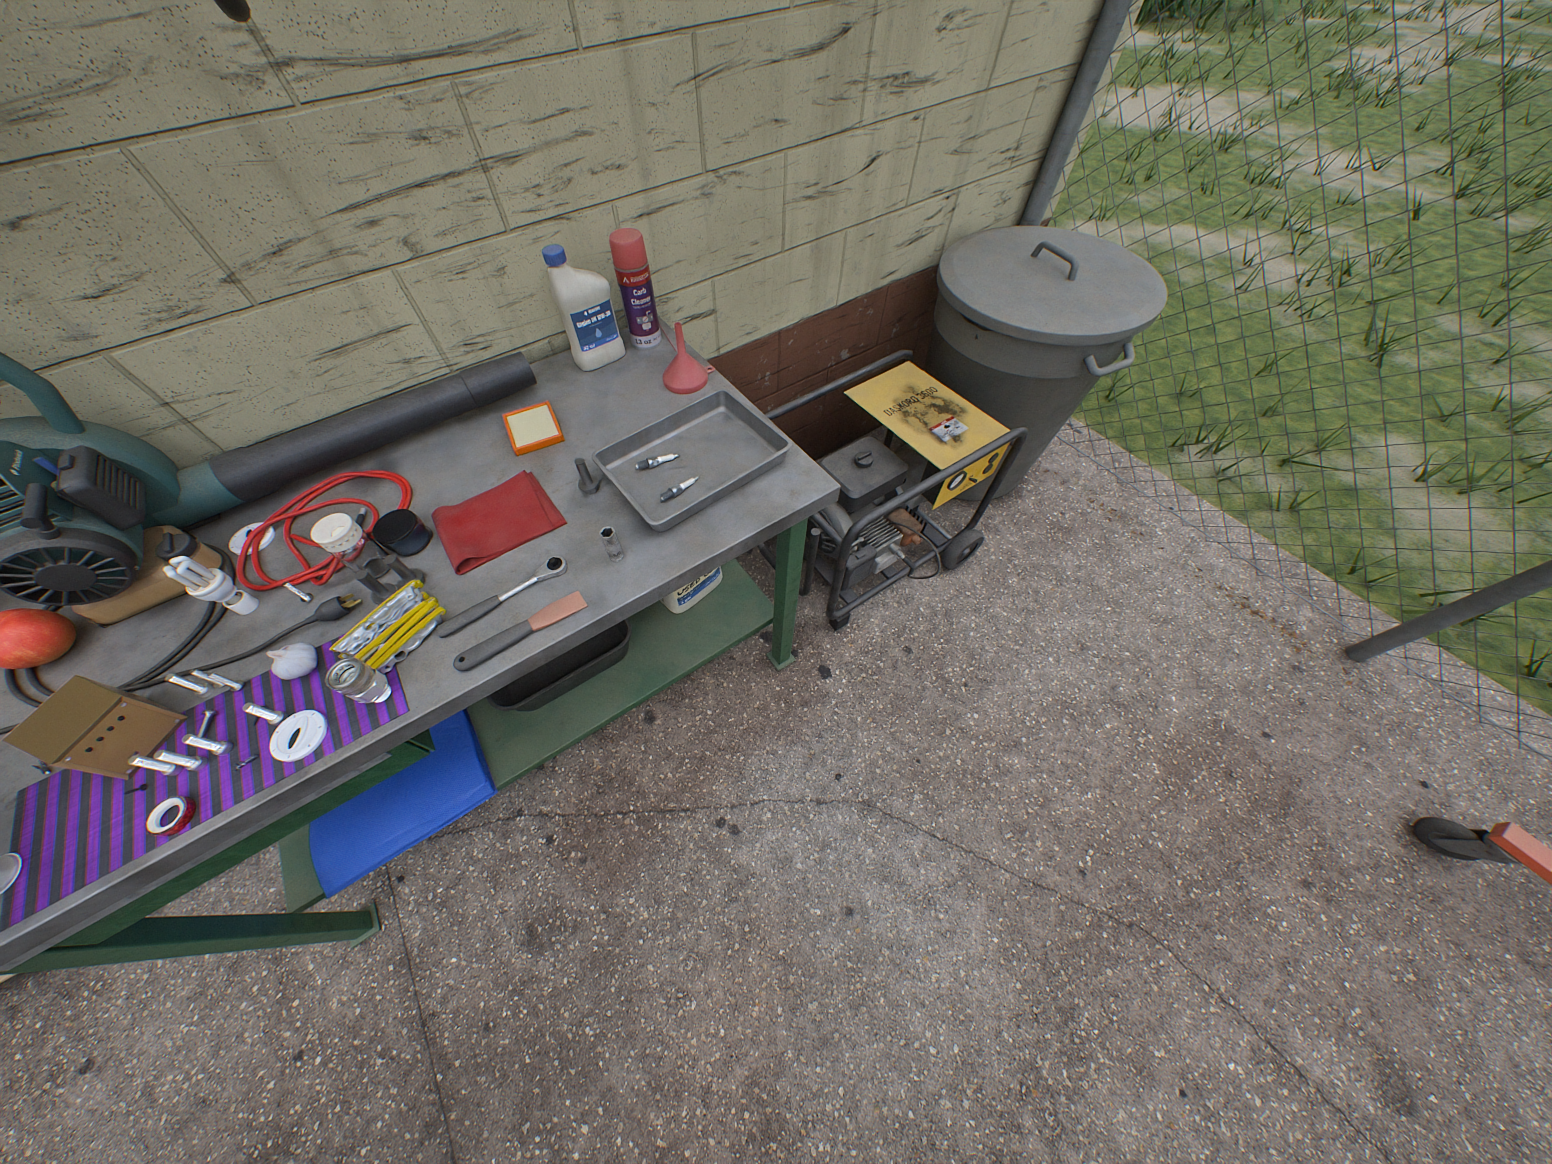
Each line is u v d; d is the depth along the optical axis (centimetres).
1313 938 111.6
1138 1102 98.6
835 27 96.0
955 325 138.7
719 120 96.1
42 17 53.6
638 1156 96.7
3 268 63.2
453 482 89.0
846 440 200.0
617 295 108.7
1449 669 143.8
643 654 132.6
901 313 164.8
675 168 97.7
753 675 149.4
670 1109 100.1
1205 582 161.9
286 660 66.2
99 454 68.3
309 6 62.3
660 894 120.0
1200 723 137.8
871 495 137.8
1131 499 181.6
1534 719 135.6
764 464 84.0
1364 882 116.9
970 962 111.2
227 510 87.0
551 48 76.7
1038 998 107.5
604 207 95.6
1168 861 120.4
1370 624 152.2
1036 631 154.3
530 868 123.8
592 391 101.8
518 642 71.3
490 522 82.9
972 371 142.3
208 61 61.0
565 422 96.8
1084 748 135.1
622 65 82.6
